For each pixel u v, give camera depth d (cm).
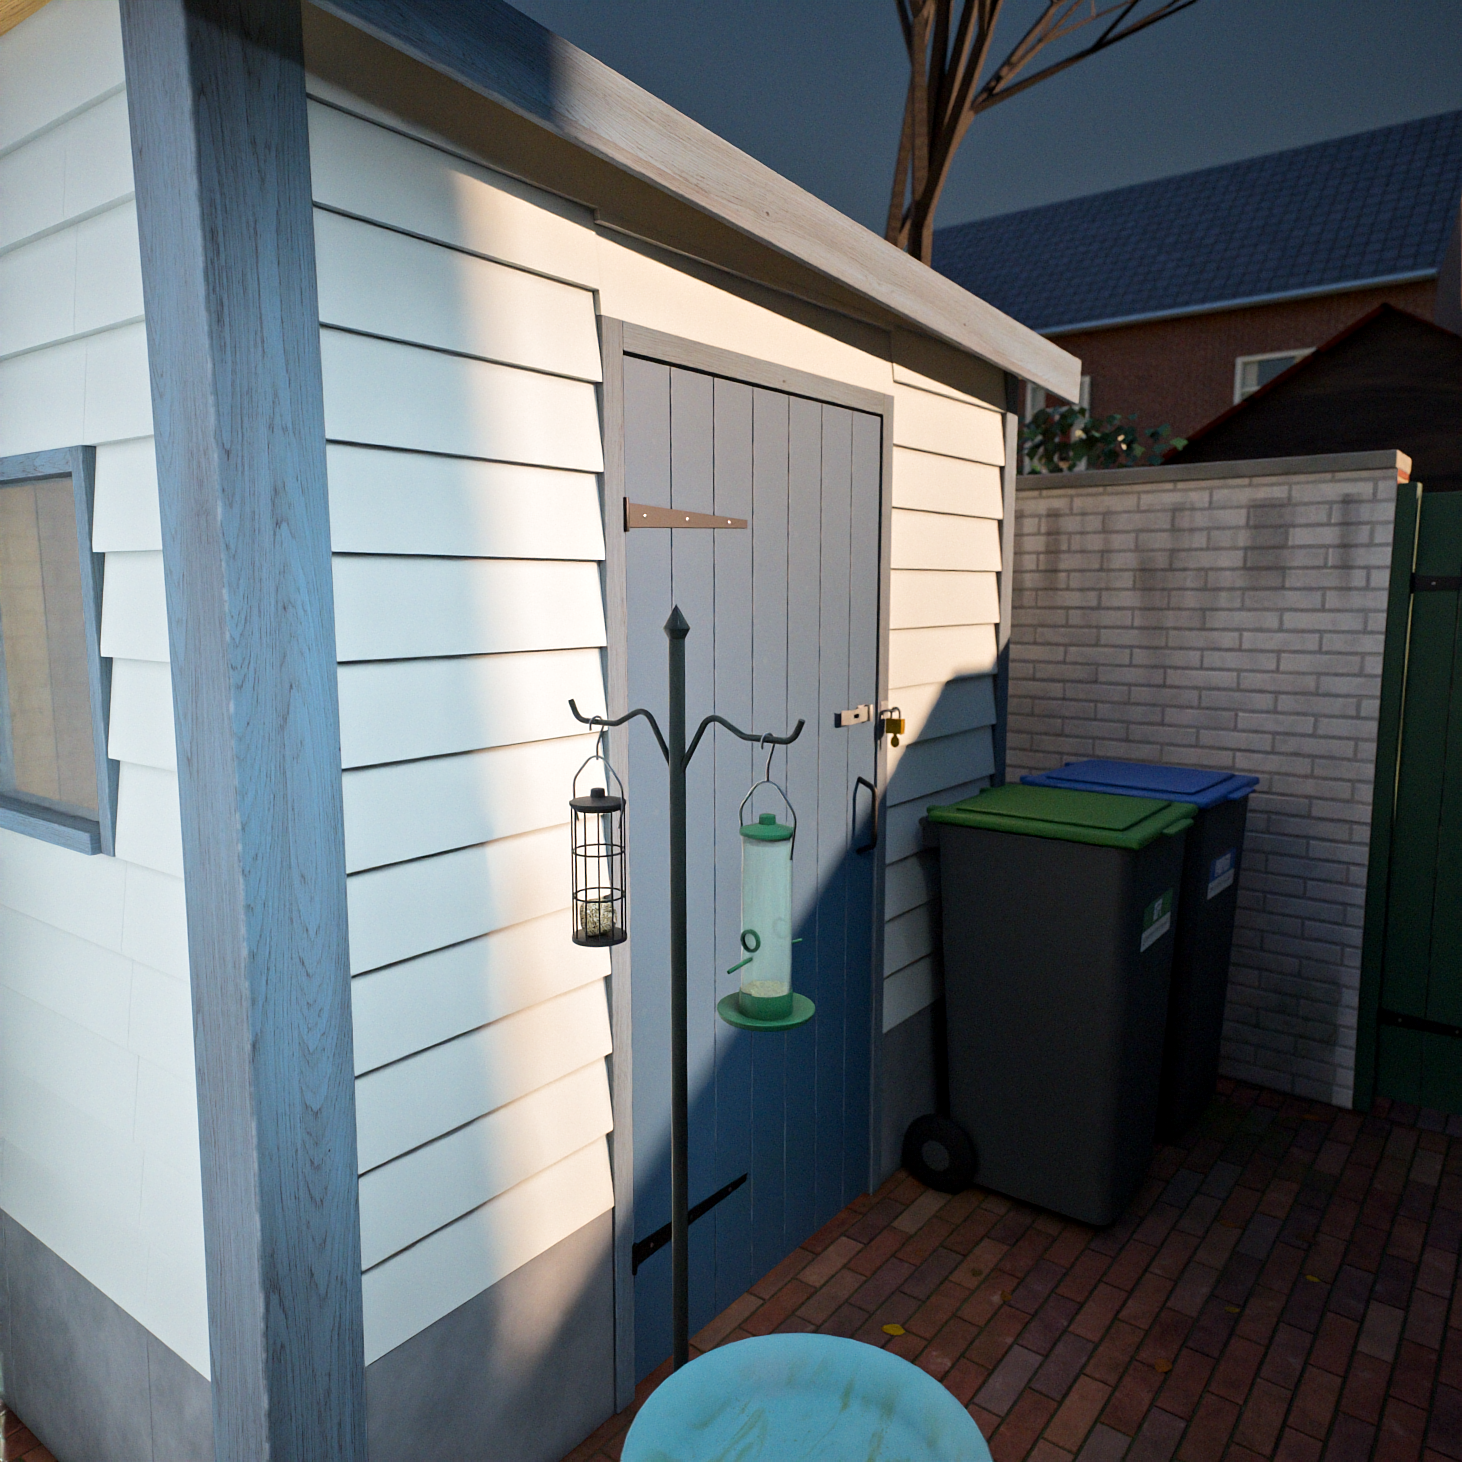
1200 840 298.4
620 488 193.3
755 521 226.3
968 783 319.4
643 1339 217.8
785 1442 125.4
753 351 220.9
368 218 151.6
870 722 269.8
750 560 225.9
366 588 156.1
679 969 160.1
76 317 155.5
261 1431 153.8
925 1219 277.1
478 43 147.1
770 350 225.5
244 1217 151.2
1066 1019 265.7
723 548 218.6
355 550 153.2
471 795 173.5
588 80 162.8
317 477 147.3
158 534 148.1
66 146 153.7
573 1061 195.5
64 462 161.3
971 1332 235.7
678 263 203.4
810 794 250.8
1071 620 373.3
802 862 250.3
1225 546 341.8
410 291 157.9
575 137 161.8
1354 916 330.7
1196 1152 310.7
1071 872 259.6
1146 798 302.7
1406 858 323.7
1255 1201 286.6
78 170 151.5
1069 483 366.1
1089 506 365.8
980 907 275.0
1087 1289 250.4
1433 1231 274.6
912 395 275.7
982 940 276.0
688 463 208.2
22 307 166.4
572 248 181.3
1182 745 355.5
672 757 156.3
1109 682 367.6
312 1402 158.2
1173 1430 209.7
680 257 203.9
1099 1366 226.2
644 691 203.2
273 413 141.9
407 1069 168.6
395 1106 166.7
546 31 156.0
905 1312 242.1
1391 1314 243.5
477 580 171.8
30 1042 194.2
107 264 150.0
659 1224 219.0
